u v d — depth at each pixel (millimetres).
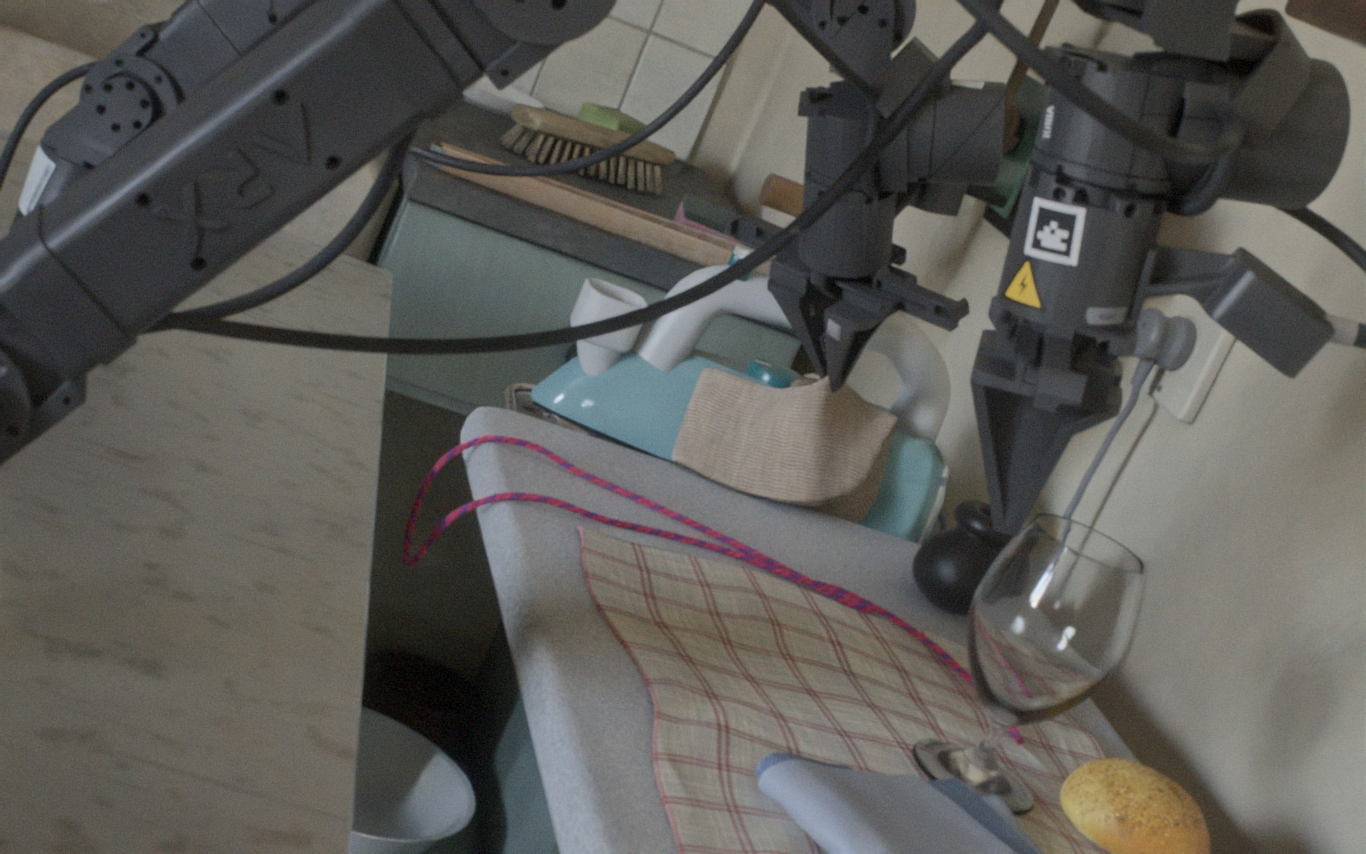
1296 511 1272
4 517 938
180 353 1229
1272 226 1397
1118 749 1195
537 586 1071
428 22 749
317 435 1193
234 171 750
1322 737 1183
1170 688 1337
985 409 874
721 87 2518
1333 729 1176
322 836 795
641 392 1394
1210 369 1397
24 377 760
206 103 760
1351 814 1140
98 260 751
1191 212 855
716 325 2020
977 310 1782
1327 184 861
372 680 2541
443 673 2648
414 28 748
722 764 958
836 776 956
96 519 974
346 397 1274
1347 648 1187
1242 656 1276
